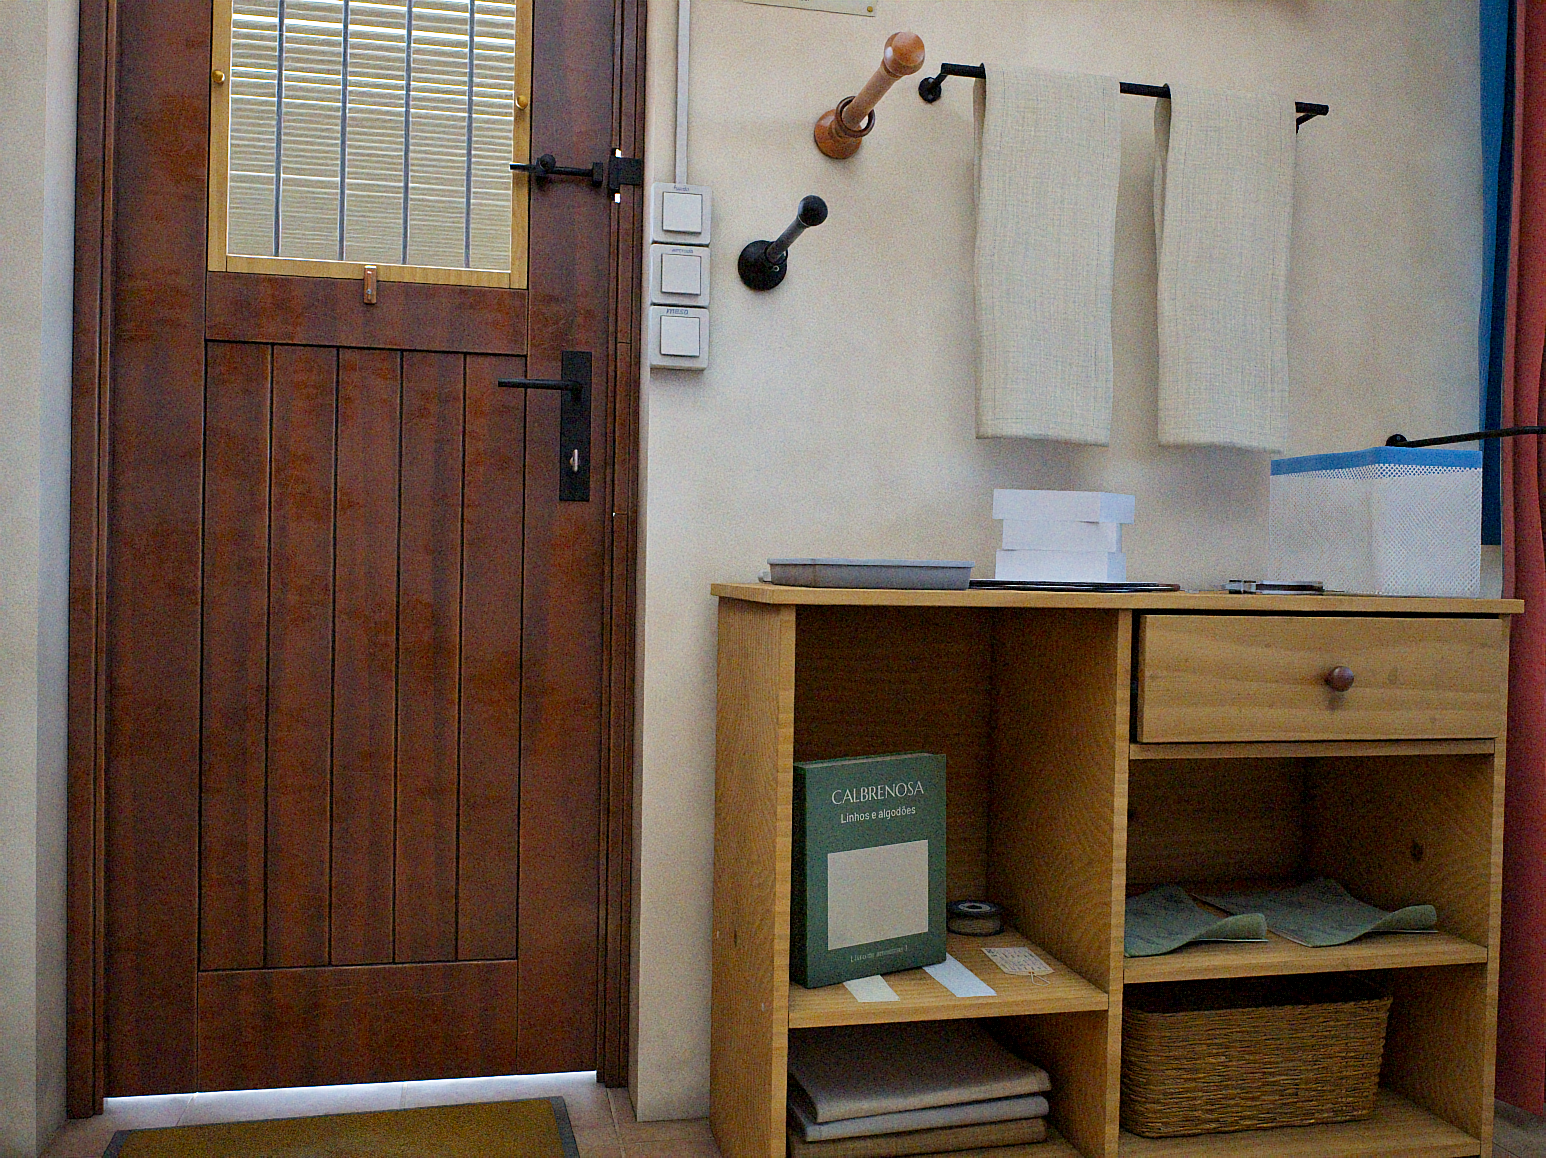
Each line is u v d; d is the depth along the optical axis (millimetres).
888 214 1958
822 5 1930
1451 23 2156
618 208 2025
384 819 1992
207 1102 1933
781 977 1490
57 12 1748
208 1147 1760
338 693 1974
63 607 1828
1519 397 1936
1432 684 1643
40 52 1710
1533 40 1915
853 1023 1509
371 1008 1986
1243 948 1675
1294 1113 1728
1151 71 2044
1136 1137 1695
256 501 1945
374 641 1984
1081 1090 1644
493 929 2029
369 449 1978
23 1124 1728
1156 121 1988
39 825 1739
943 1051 1779
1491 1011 1692
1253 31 2080
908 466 1971
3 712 1715
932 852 1672
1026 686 1835
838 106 1838
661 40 1882
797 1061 1737
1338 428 2124
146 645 1909
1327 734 1613
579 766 2045
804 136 1929
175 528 1914
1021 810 1845
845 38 1939
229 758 1943
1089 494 1647
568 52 2021
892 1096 1620
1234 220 1956
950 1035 1835
